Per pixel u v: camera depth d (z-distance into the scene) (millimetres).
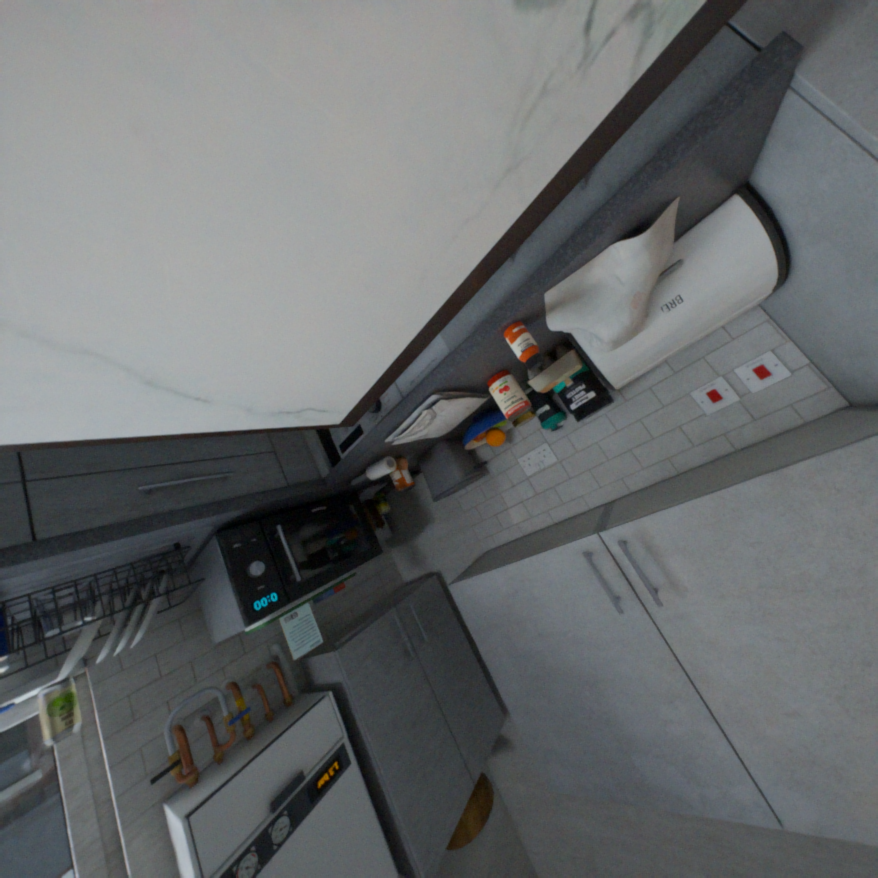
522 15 247
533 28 258
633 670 792
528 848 1456
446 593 1578
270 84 216
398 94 254
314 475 1063
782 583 611
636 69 329
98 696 864
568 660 893
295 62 212
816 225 491
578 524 998
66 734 809
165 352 360
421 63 244
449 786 1077
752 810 681
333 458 1876
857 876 823
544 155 368
